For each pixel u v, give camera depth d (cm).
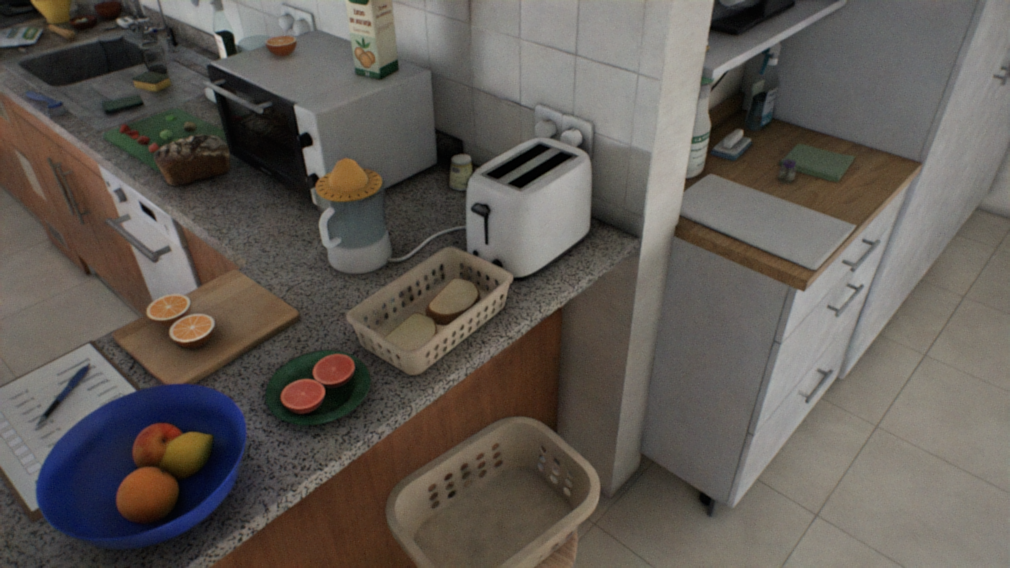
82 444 104.7
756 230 163.2
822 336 193.0
